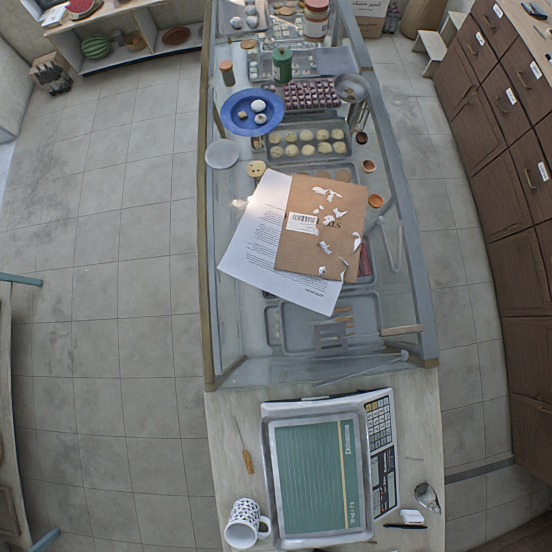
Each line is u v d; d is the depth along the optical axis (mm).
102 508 1384
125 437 1480
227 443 641
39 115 1996
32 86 2070
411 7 1793
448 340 1548
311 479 510
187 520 1373
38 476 1420
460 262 1638
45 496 1391
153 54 1966
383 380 662
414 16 1821
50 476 1422
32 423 1494
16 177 1873
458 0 1716
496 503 1324
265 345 1151
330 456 519
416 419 639
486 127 1396
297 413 527
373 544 574
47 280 1687
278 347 1121
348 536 477
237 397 663
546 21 969
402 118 1854
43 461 1442
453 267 1633
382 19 1853
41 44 1836
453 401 1475
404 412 644
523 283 1283
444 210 1707
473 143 1545
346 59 791
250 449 637
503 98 1214
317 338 602
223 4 881
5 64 1722
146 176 1811
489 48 1203
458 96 1584
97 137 1903
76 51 1891
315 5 692
